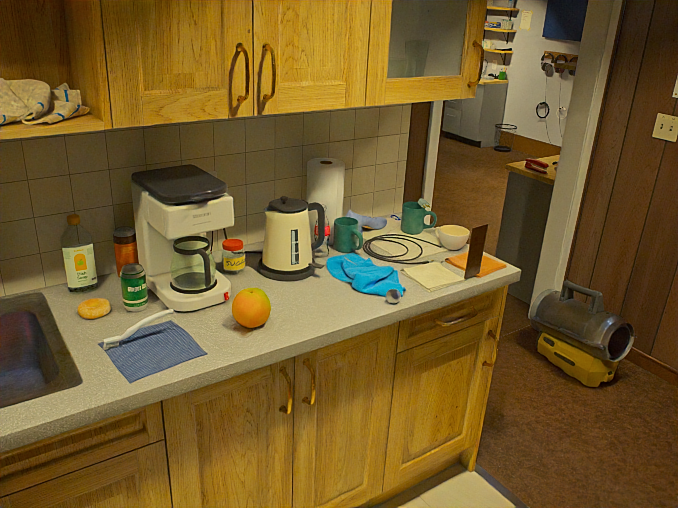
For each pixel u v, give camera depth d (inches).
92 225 67.88
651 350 118.74
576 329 112.99
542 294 122.41
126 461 54.68
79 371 53.26
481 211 204.05
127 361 54.95
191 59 55.05
